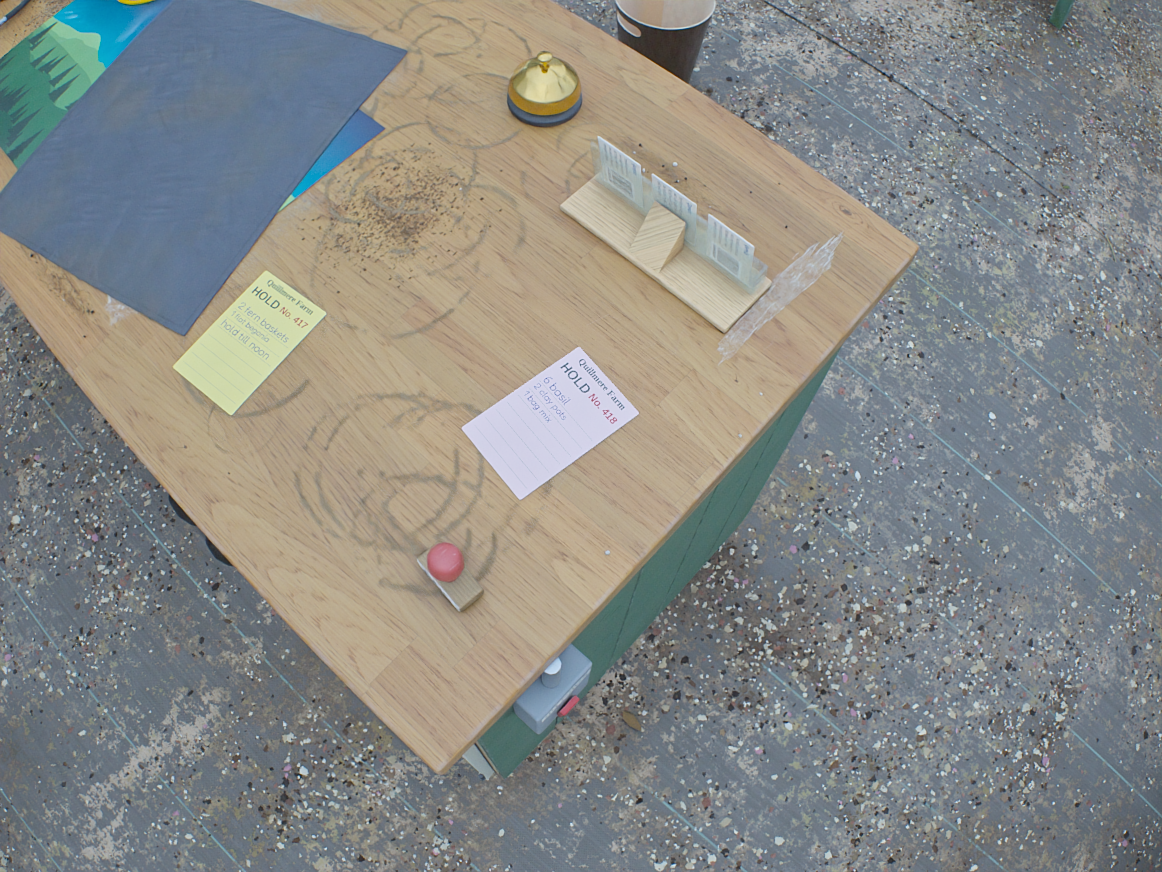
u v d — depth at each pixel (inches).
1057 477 73.29
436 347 36.70
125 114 41.62
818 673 66.96
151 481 72.00
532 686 36.30
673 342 36.95
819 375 46.16
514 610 32.70
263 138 40.78
